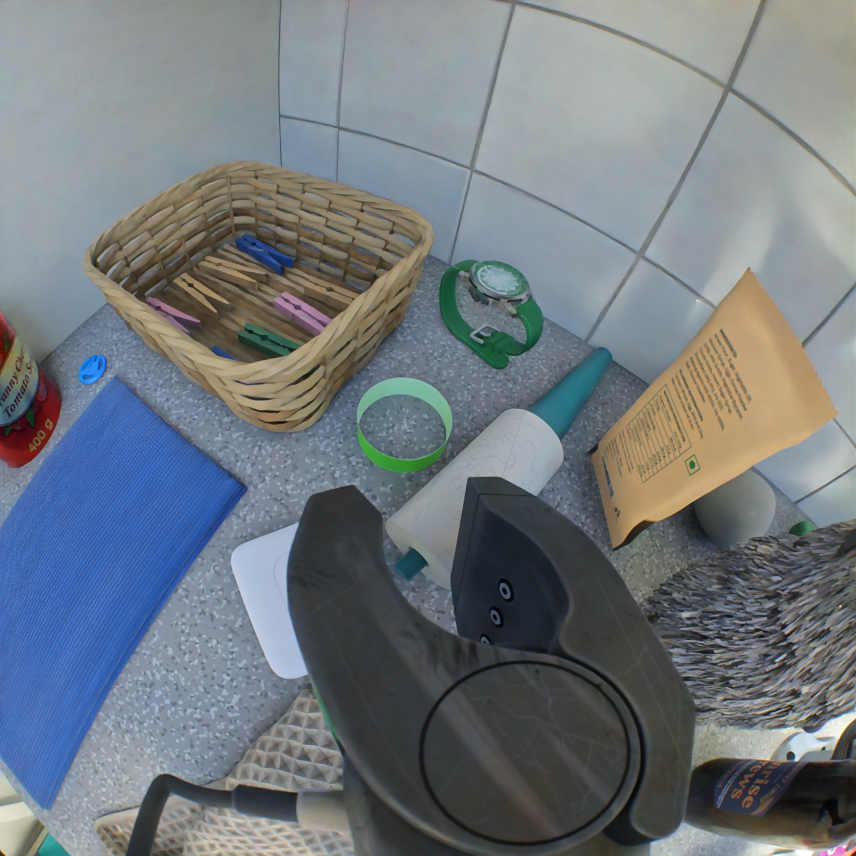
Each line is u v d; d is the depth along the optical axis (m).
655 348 0.296
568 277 0.303
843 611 0.068
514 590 0.109
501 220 0.300
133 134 0.203
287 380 0.181
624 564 0.231
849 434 0.201
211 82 0.228
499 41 0.182
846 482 0.222
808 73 0.075
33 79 0.084
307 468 0.237
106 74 0.138
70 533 0.175
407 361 0.292
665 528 0.249
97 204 0.217
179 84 0.203
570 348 0.327
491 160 0.263
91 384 0.238
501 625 0.117
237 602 0.187
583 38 0.153
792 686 0.078
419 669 0.062
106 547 0.179
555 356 0.319
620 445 0.214
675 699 0.052
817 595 0.084
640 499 0.193
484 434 0.224
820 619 0.077
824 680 0.064
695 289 0.239
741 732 0.161
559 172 0.241
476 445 0.216
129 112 0.184
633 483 0.200
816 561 0.093
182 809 0.106
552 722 0.052
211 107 0.250
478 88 0.220
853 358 0.169
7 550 0.151
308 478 0.233
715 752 0.155
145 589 0.171
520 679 0.061
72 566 0.165
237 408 0.218
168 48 0.165
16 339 0.166
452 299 0.309
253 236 0.334
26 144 0.119
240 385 0.176
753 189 0.160
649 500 0.185
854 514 0.228
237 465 0.229
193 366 0.199
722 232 0.196
